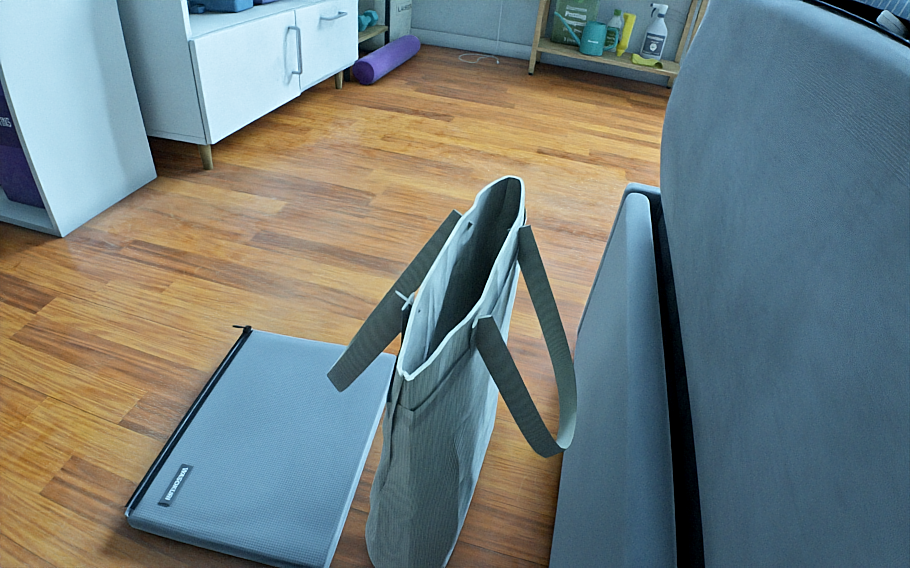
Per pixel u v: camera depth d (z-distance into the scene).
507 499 0.641
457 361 0.351
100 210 1.074
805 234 0.213
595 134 1.744
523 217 0.510
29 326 0.785
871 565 0.121
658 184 1.462
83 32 0.901
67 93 0.910
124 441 0.645
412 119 1.685
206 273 0.942
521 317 0.928
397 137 1.548
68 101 0.918
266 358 0.745
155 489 0.564
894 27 0.195
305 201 1.187
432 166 1.406
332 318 0.877
